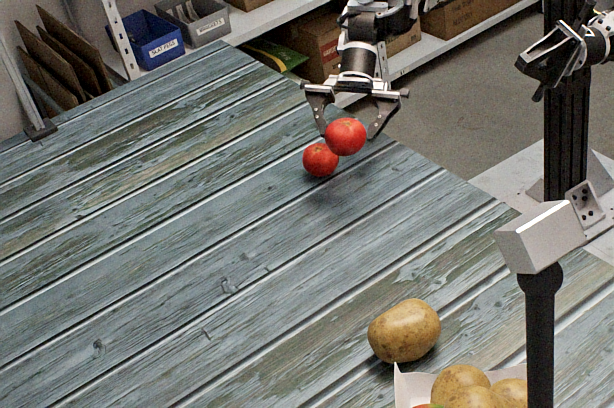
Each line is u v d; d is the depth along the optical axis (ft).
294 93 5.463
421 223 4.157
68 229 4.690
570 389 3.196
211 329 3.828
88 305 4.127
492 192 5.861
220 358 3.670
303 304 3.847
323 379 3.465
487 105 9.586
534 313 1.617
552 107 5.019
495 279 3.746
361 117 9.887
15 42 8.522
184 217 4.575
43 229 4.736
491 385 3.236
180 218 4.574
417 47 10.353
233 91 5.642
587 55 3.627
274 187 4.645
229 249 4.275
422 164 4.559
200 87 5.779
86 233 4.626
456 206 4.213
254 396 3.460
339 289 3.883
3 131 8.864
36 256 4.539
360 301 3.794
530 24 10.967
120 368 3.735
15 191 5.126
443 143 9.136
